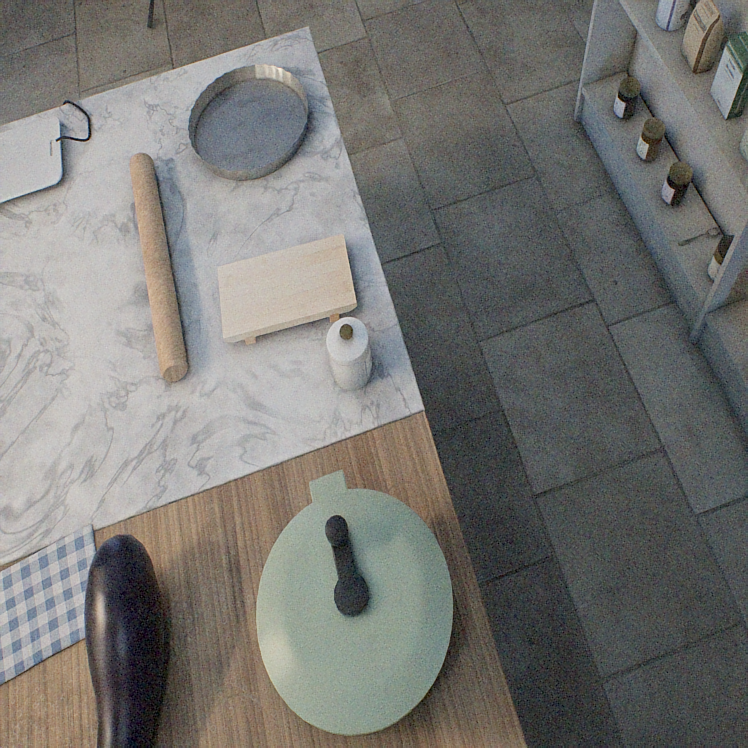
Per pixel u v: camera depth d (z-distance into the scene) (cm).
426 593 87.0
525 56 282.6
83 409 121.6
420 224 250.5
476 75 280.5
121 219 139.7
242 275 126.7
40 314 131.4
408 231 249.6
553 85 274.1
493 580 194.8
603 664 182.6
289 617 87.0
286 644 85.9
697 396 212.3
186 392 121.1
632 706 177.8
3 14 327.0
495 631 188.6
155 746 97.1
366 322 123.9
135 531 111.0
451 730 94.6
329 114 147.0
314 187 138.6
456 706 95.8
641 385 215.6
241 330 121.6
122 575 95.3
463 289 236.8
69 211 142.0
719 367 211.1
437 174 260.0
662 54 201.4
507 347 225.6
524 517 201.3
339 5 307.0
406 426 114.5
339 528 86.6
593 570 193.1
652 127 227.6
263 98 150.7
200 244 135.1
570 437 210.4
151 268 127.5
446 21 296.0
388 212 254.2
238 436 116.5
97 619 93.6
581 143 260.0
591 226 243.3
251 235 134.8
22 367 126.6
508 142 263.5
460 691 96.6
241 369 122.1
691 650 182.1
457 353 226.4
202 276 131.7
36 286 134.4
